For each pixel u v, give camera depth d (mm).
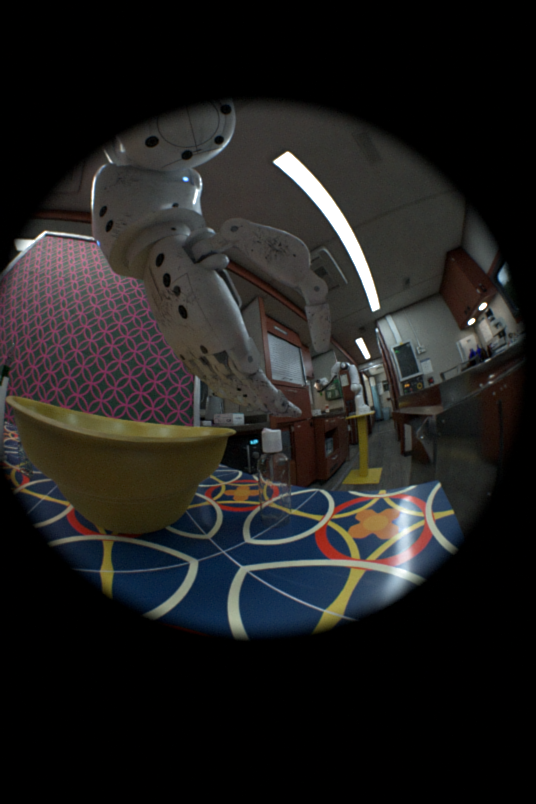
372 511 83
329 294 1492
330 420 1676
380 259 888
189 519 115
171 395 536
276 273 63
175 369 579
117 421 225
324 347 79
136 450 55
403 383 1400
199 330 73
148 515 61
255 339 1249
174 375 569
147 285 80
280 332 1702
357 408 1491
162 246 56
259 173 371
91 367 325
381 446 1979
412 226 378
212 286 66
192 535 84
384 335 1747
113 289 419
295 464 1228
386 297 1373
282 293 1509
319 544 65
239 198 556
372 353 3225
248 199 569
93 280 334
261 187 478
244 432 861
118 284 438
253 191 508
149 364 504
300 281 64
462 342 606
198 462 93
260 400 106
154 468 62
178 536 76
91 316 338
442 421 165
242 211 661
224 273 78
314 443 1543
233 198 552
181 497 95
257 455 856
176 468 75
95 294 349
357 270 1092
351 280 1246
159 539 61
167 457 70
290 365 1691
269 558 57
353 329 2190
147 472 58
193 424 562
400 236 548
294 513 134
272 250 57
